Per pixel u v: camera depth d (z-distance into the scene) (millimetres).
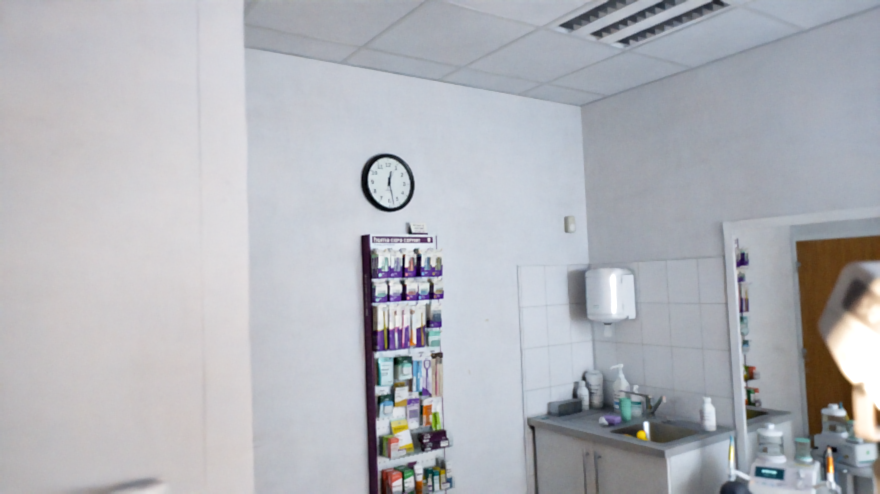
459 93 3649
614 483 3258
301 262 3039
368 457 3169
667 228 3666
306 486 2979
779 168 3132
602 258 4068
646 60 3363
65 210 1441
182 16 1616
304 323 3027
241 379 1639
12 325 1371
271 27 2749
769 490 2663
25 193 1400
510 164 3834
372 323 3151
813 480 2628
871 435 1118
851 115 2864
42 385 1394
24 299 1386
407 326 3196
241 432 1631
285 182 3020
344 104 3225
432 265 3307
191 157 1606
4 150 1384
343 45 2988
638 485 3134
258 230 2930
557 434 3597
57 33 1456
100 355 1462
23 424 1370
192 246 1593
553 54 3218
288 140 3042
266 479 2875
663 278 3679
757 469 2761
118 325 1487
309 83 3124
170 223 1567
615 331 3973
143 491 1403
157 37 1578
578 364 4037
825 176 2955
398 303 3244
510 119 3858
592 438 3341
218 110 1652
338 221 3163
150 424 1511
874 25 2787
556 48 3135
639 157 3828
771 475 2712
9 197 1383
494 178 3755
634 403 3685
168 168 1573
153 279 1536
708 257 3443
